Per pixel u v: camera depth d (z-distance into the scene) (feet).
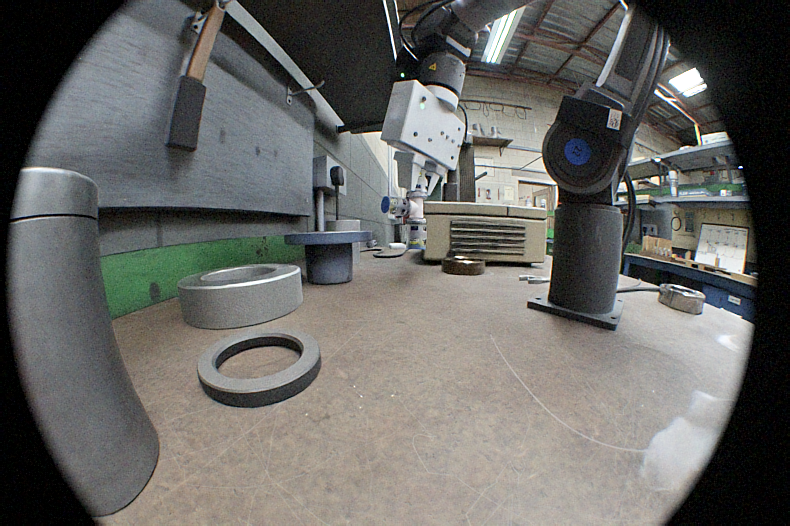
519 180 13.490
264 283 0.487
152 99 0.375
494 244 1.256
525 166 12.161
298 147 1.426
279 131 1.174
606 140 0.306
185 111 0.431
